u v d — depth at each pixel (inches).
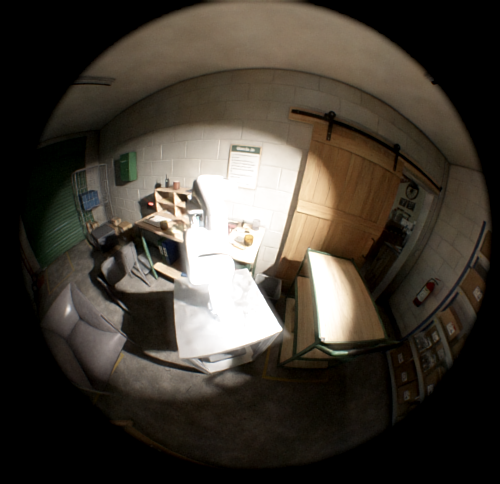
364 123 29.80
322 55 13.41
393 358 24.36
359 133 31.30
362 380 24.27
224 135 44.96
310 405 20.51
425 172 25.48
